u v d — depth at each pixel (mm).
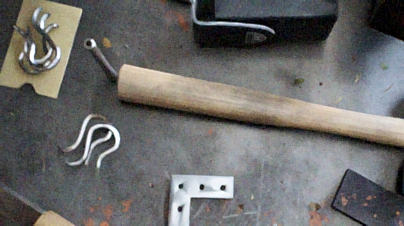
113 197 370
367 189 370
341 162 380
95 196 370
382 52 397
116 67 389
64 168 373
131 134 379
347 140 383
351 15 402
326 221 371
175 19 397
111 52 391
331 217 372
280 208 372
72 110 382
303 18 351
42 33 374
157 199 371
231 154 379
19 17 392
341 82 391
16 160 374
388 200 369
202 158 377
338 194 369
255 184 375
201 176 371
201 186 374
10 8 395
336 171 378
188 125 382
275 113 361
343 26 400
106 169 374
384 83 392
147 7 398
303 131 383
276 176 376
